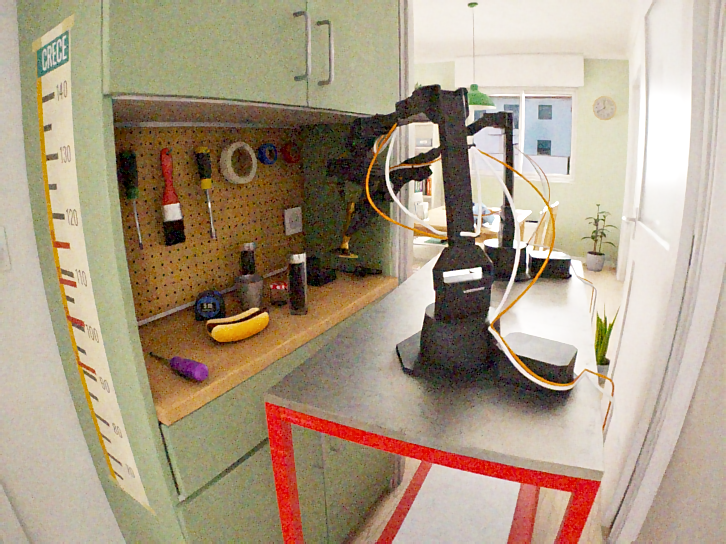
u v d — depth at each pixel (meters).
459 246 0.664
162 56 0.548
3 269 0.680
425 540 1.082
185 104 0.660
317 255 1.465
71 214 0.609
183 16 0.562
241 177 1.115
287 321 0.989
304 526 1.047
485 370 0.650
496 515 1.152
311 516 1.072
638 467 1.123
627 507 1.147
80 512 0.851
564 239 4.977
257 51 0.706
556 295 1.005
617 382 1.732
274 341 0.884
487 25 3.640
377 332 0.823
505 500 1.209
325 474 1.109
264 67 0.728
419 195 4.125
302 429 0.986
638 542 1.092
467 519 1.148
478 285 0.675
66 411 0.825
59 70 0.550
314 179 1.397
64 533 0.810
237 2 0.644
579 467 0.432
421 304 0.968
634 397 1.347
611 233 4.662
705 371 0.909
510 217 1.132
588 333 0.783
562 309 0.913
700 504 0.721
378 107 1.104
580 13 2.982
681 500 0.840
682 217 0.991
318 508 1.100
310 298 1.142
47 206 0.658
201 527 0.721
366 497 1.375
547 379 0.576
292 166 1.357
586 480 0.430
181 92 0.589
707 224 0.882
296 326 0.961
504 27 3.656
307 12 0.753
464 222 0.666
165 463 0.666
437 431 0.520
